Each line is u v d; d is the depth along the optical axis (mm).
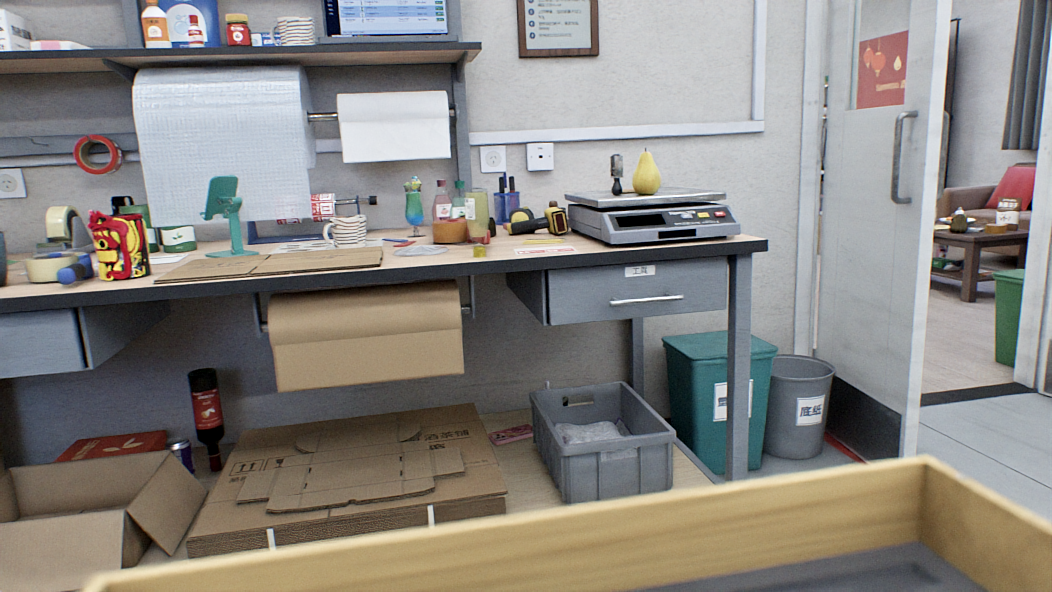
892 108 1960
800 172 2353
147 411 2101
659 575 344
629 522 334
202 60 1733
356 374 1440
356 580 313
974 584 333
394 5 1942
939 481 353
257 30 1952
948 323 3782
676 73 2210
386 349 1442
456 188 1855
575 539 330
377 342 1435
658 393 2425
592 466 1641
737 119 2280
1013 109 5435
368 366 1441
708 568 348
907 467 360
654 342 2383
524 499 1706
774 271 2418
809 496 352
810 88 2296
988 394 2747
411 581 318
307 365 1416
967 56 6072
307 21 1729
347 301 1422
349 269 1370
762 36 2220
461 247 1614
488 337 2264
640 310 1516
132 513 1480
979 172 6050
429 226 2121
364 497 1583
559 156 2190
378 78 2039
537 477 1817
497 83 2108
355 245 1683
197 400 1873
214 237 2039
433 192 2136
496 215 2058
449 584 322
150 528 1502
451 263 1387
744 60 2245
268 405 2169
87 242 1846
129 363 2063
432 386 2260
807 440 2248
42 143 1833
